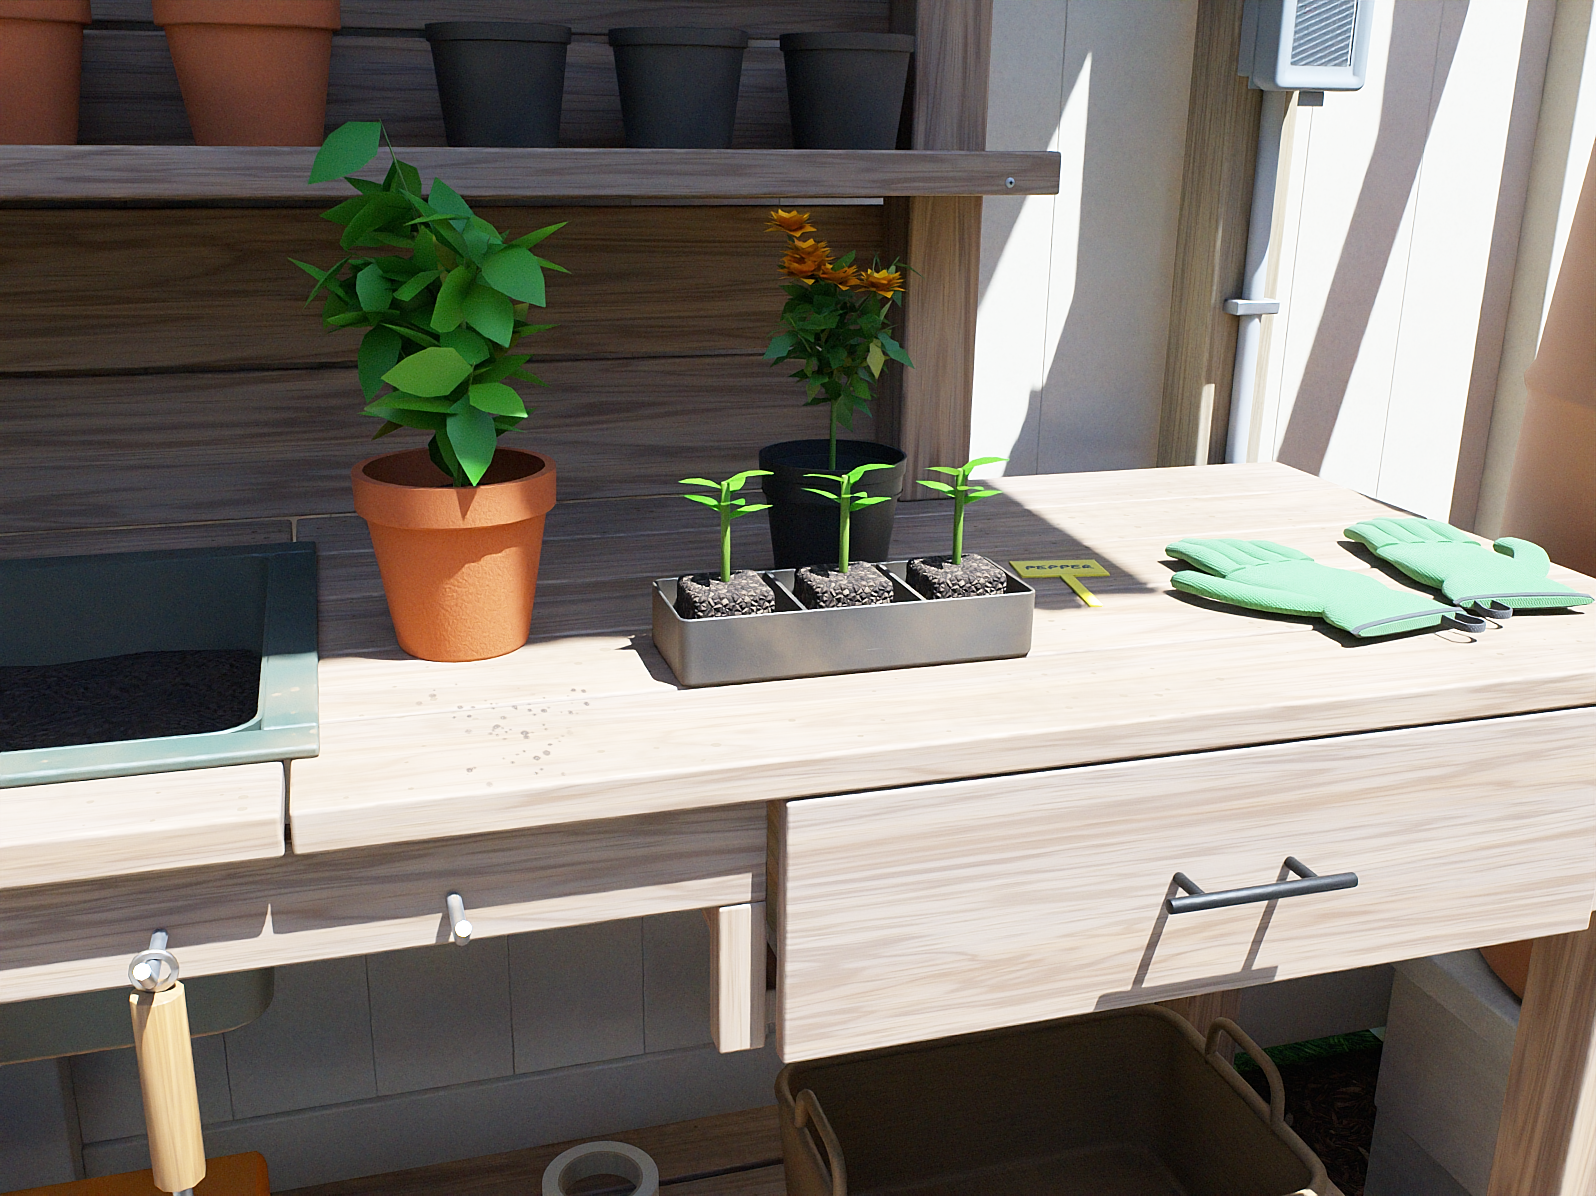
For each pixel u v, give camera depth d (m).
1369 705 0.945
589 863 0.845
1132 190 1.619
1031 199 1.590
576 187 1.103
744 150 1.131
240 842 0.763
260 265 1.239
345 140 0.933
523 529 0.959
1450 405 1.820
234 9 1.038
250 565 1.174
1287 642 1.033
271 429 1.280
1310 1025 2.043
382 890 0.815
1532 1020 1.174
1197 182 1.558
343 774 0.810
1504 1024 1.449
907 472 1.383
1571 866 1.038
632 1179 1.495
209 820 0.757
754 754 0.842
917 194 1.179
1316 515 1.366
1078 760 0.895
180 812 0.764
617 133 1.289
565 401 1.345
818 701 0.919
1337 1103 1.995
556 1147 1.546
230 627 1.183
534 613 1.072
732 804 0.838
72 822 0.752
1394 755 0.963
